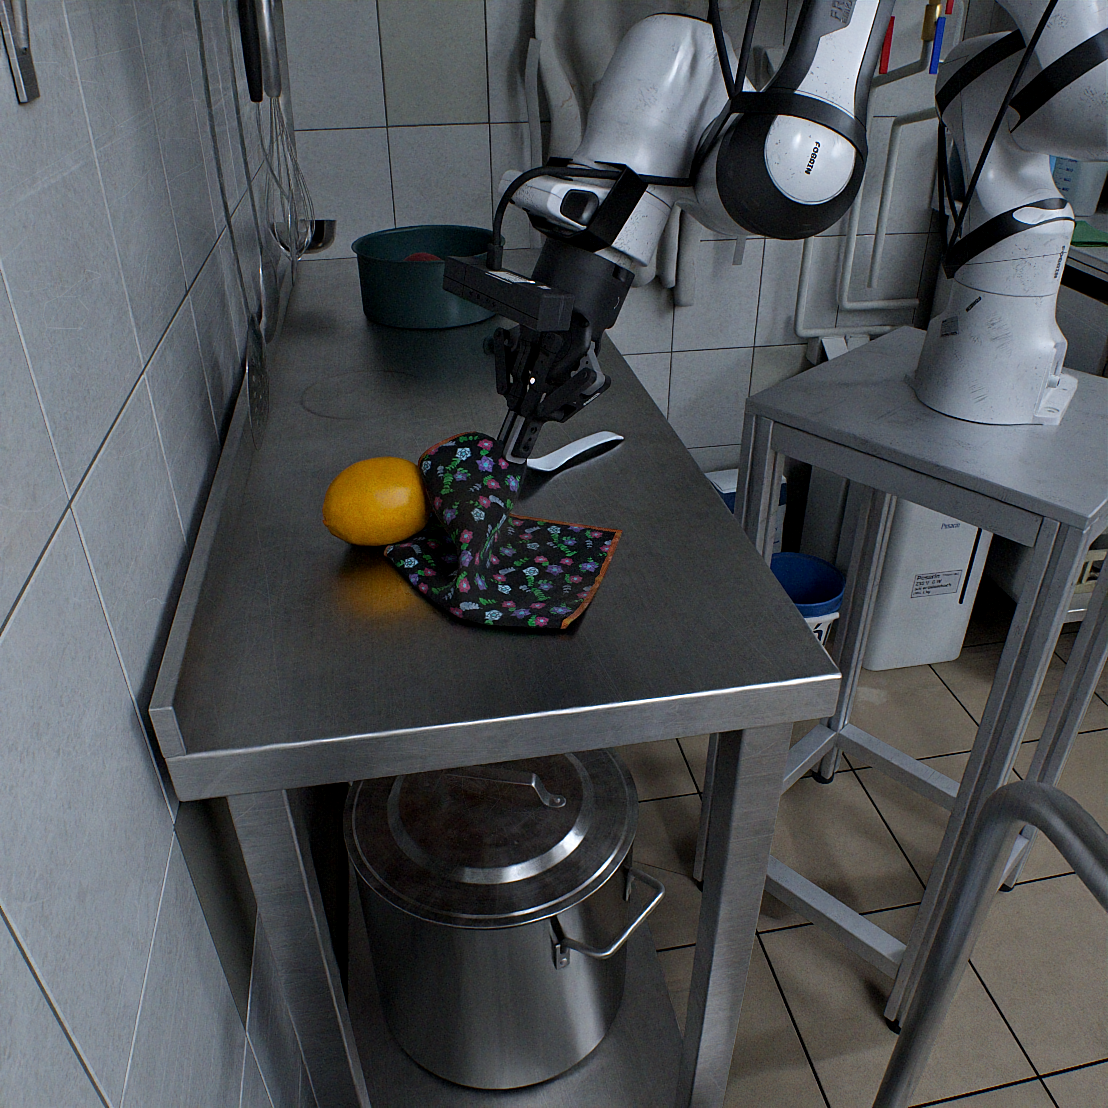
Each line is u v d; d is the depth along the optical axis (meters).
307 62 1.694
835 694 0.641
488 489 0.734
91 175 0.569
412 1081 1.079
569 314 0.655
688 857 1.587
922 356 1.090
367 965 1.212
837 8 0.600
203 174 0.938
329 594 0.716
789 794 1.709
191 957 0.622
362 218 1.857
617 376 1.104
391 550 0.755
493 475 0.745
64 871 0.429
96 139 0.584
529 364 0.740
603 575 0.736
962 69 0.927
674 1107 1.018
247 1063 0.741
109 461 0.560
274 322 0.932
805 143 0.601
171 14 0.837
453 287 0.711
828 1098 1.231
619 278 0.708
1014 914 1.477
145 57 0.729
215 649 0.658
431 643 0.664
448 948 0.926
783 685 0.628
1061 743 1.336
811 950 1.429
